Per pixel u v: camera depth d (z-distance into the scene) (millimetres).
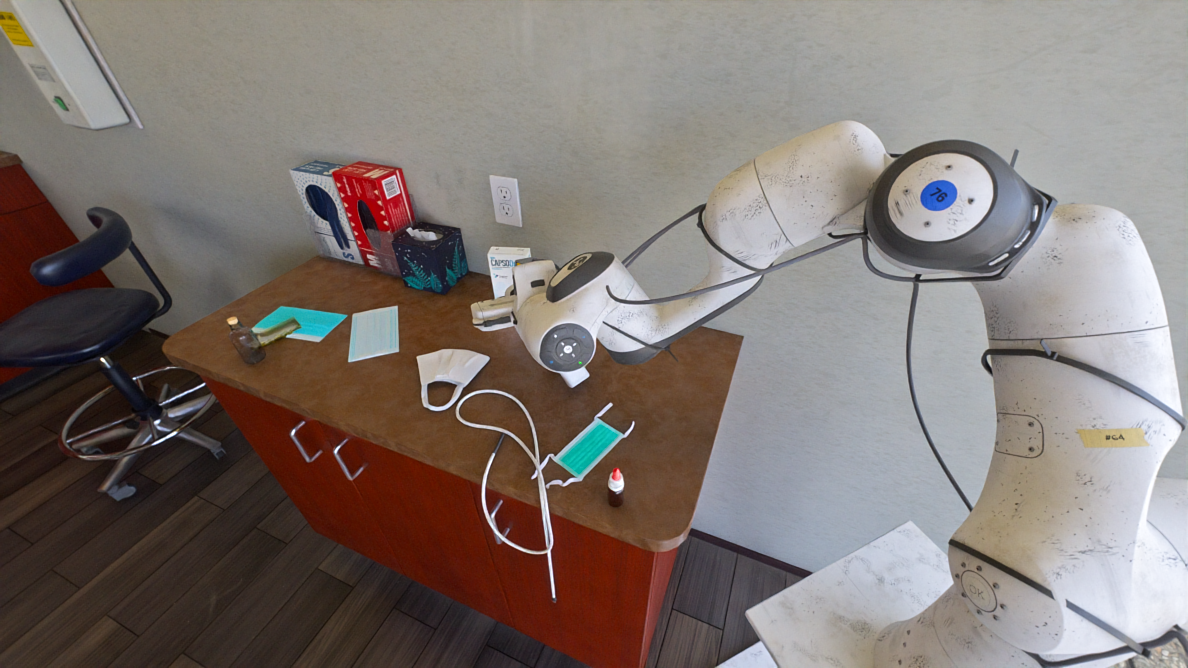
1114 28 567
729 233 511
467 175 1061
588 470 750
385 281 1190
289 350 977
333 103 1087
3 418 1933
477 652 1289
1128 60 578
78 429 1891
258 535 1547
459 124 992
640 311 645
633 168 902
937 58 644
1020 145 664
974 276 413
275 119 1188
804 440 1135
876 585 697
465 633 1326
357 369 933
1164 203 641
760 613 666
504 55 870
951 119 676
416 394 880
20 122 1674
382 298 1130
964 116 669
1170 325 719
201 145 1360
